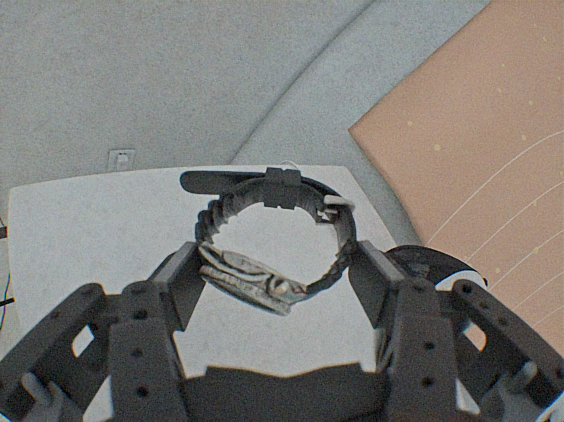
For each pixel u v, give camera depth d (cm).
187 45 39.6
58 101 28.4
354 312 24.2
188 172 10.9
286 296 7.7
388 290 6.6
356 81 56.9
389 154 48.7
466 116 35.4
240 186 10.6
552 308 19.7
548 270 22.5
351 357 19.9
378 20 47.0
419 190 46.4
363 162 60.4
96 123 41.6
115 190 14.8
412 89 41.4
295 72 65.9
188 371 11.2
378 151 49.9
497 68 25.9
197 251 9.1
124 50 31.1
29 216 8.5
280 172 11.0
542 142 21.8
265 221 23.7
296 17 45.1
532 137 23.8
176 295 6.6
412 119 42.9
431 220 43.8
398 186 49.8
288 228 25.3
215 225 11.0
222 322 14.9
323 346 18.8
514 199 29.4
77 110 34.4
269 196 11.6
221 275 7.5
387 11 44.1
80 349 7.5
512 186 29.3
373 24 48.4
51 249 9.2
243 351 14.4
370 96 55.3
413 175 47.0
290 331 17.9
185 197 19.0
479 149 34.9
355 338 21.9
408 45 44.2
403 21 42.4
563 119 15.3
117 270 12.1
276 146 79.4
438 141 41.3
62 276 9.0
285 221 25.7
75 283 9.5
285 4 40.0
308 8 43.3
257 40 47.9
